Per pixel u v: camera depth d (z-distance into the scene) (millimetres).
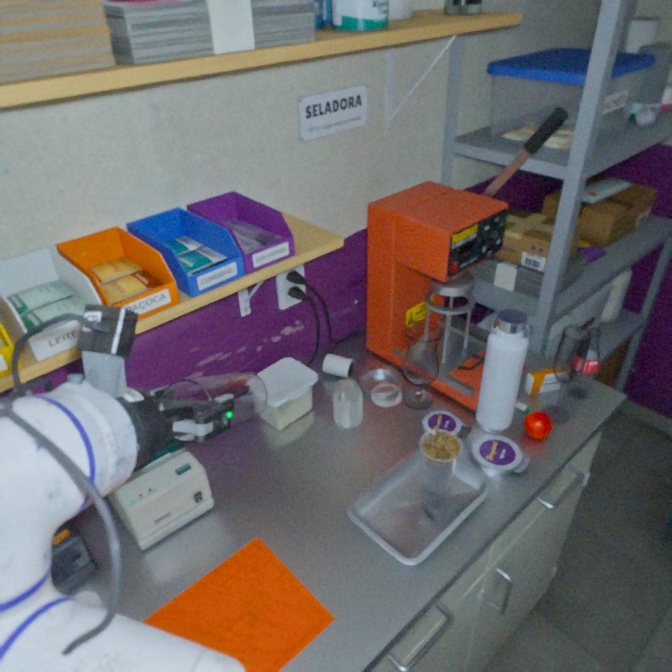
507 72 1288
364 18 853
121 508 901
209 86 948
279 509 1010
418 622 932
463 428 1158
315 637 816
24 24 562
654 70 1445
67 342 753
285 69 1036
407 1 1022
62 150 831
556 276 1347
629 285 2209
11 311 724
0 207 805
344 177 1255
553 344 1717
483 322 1755
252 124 1036
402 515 989
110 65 636
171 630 831
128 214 942
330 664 785
